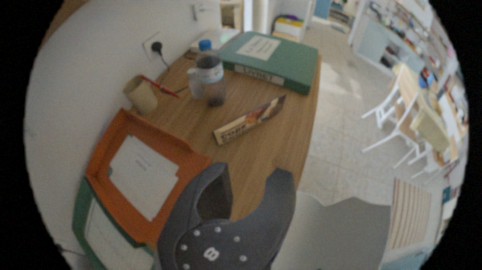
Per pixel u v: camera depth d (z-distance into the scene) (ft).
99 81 0.844
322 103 4.534
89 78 0.714
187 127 1.181
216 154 1.064
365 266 0.503
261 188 0.939
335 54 6.407
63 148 0.530
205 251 0.198
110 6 0.522
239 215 0.848
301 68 1.394
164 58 1.572
